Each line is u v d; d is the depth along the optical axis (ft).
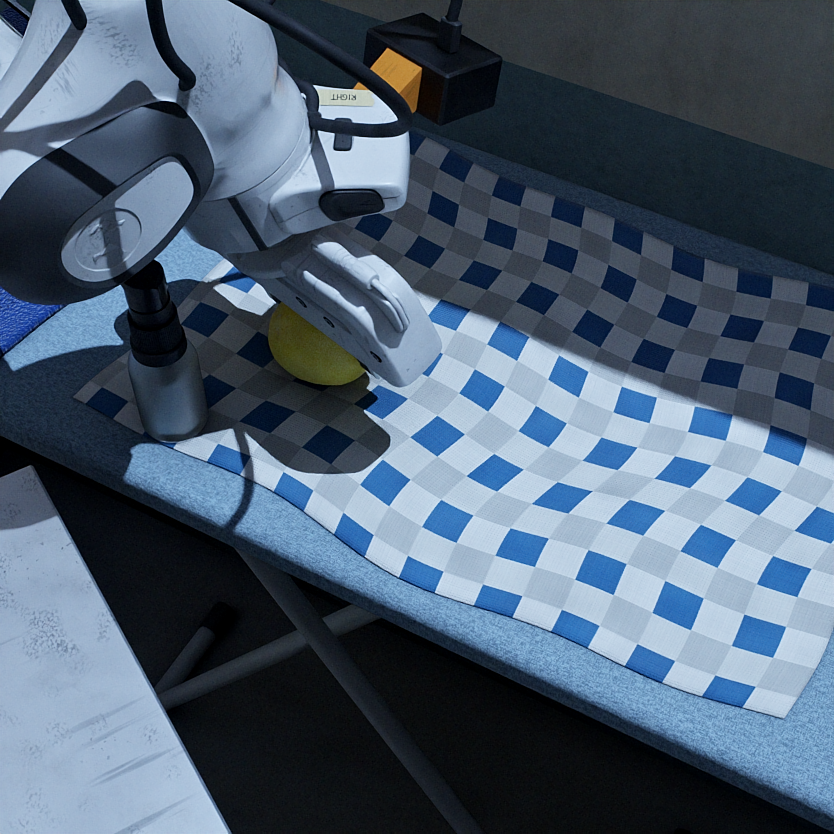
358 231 3.258
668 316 3.091
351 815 5.414
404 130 1.972
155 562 6.151
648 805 5.447
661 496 2.774
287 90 2.299
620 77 3.433
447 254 3.211
